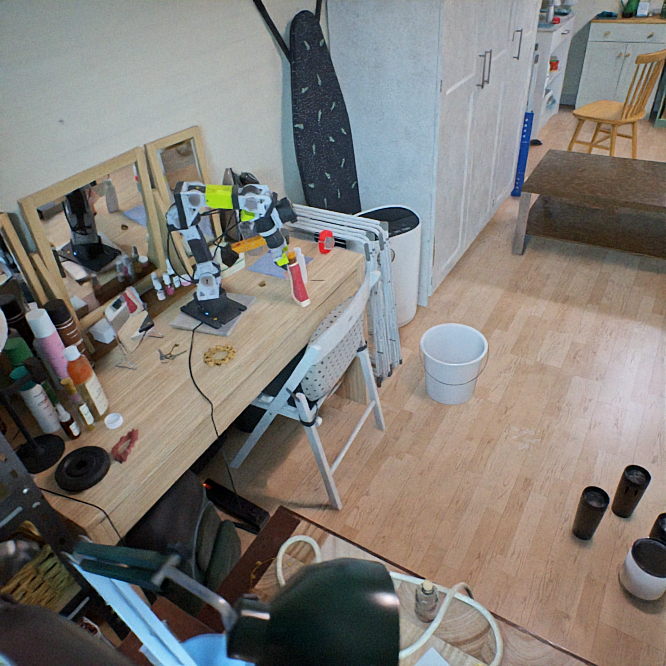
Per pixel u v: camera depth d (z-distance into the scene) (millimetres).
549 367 2495
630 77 4776
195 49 1768
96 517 1157
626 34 4617
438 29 2098
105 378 1506
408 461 2137
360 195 2736
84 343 1489
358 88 2411
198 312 1683
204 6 1752
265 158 2229
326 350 1607
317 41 2180
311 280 1820
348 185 2581
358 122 2507
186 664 661
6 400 1176
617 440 2143
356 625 385
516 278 3083
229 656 398
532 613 1657
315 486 2077
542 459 2098
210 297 1629
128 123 1630
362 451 2193
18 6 1286
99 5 1453
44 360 1410
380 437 2243
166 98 1723
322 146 2344
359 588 408
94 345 1595
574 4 4953
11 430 1374
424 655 871
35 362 1204
